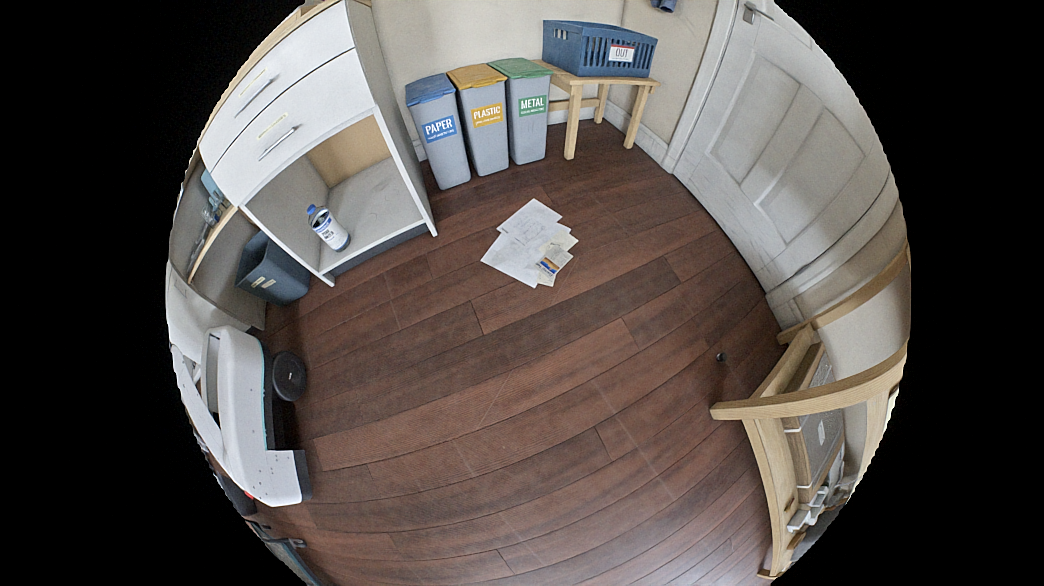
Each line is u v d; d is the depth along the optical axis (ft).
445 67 2.413
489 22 1.994
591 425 2.073
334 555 1.021
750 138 1.947
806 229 1.717
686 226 3.080
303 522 1.146
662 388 2.204
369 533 1.383
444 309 2.526
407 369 2.246
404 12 1.352
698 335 2.431
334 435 1.858
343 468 1.706
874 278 0.765
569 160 3.569
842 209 1.104
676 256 2.858
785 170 1.709
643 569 1.308
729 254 2.916
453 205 3.139
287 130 0.907
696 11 1.228
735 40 1.162
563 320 2.500
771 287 2.513
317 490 1.489
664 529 1.538
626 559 1.405
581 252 2.839
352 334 2.367
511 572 1.362
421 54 2.065
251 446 0.833
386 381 2.179
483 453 1.946
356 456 1.798
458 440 1.987
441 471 1.842
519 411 2.127
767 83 1.245
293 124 0.911
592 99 3.632
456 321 2.475
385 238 2.524
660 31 1.966
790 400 1.069
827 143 0.947
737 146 2.194
